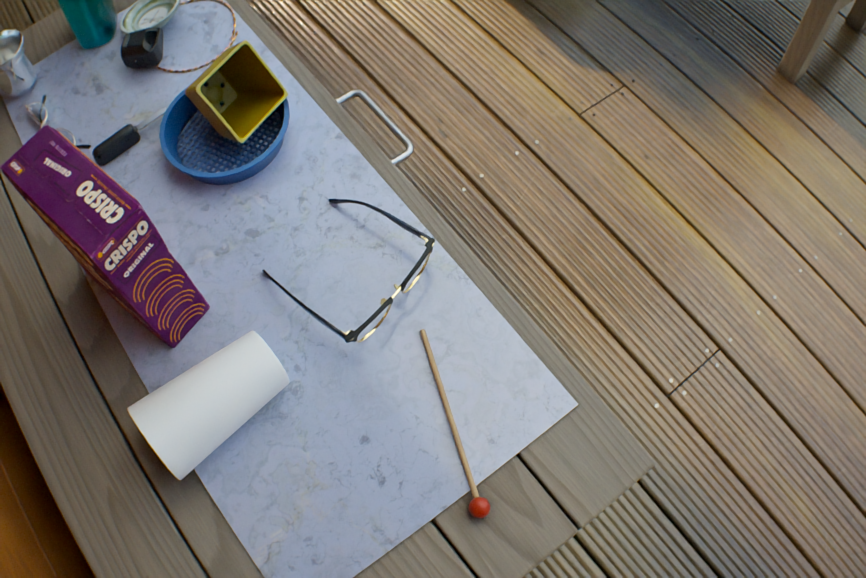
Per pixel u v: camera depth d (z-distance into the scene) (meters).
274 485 0.693
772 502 1.221
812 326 1.371
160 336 0.722
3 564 0.619
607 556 1.187
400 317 0.772
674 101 1.617
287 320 0.770
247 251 0.806
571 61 1.665
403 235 0.814
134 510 0.680
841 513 1.205
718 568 1.171
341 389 0.737
